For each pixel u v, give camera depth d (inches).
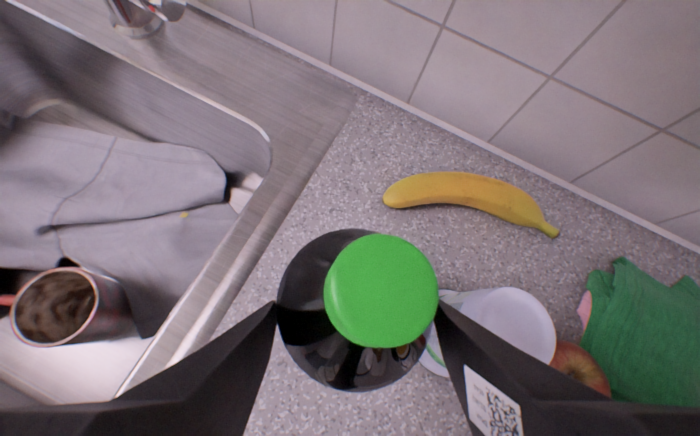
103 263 15.98
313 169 12.36
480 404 3.39
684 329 10.87
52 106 19.26
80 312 15.46
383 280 3.13
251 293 10.58
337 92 13.75
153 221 17.13
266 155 13.76
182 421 2.63
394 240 3.31
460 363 3.83
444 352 4.29
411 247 3.31
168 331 9.81
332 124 13.11
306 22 12.71
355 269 3.13
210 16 14.49
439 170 13.17
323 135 12.87
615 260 12.67
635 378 10.29
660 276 12.75
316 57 14.04
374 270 3.15
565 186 13.63
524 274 12.05
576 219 13.18
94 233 16.74
